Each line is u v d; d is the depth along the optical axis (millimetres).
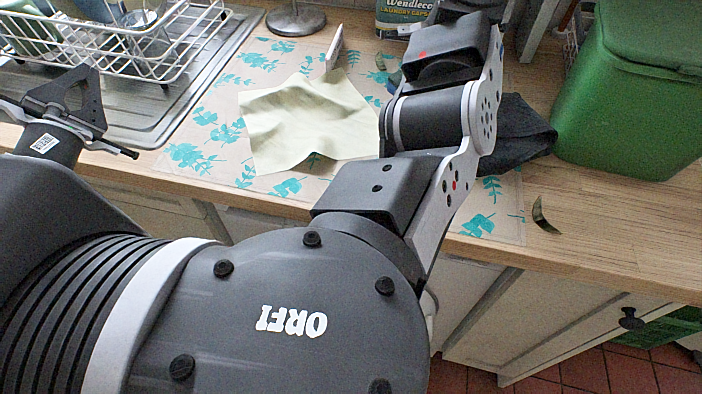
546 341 804
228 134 627
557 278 586
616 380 1214
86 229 163
